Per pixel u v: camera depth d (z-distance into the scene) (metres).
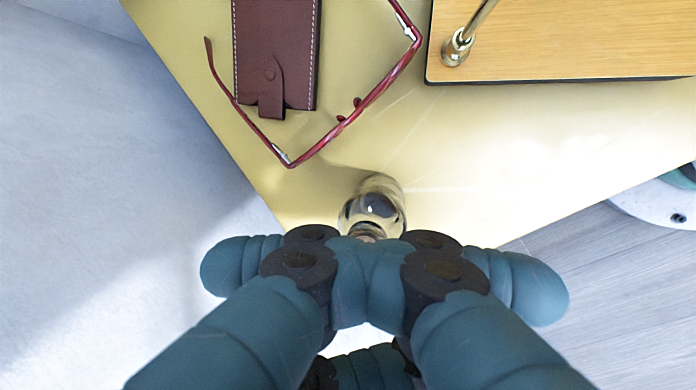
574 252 0.679
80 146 0.160
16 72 0.154
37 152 0.141
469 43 0.124
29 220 0.124
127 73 0.223
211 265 0.060
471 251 0.060
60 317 0.115
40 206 0.130
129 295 0.140
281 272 0.051
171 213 0.185
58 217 0.133
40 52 0.172
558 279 0.054
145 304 0.143
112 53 0.221
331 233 0.069
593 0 0.128
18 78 0.153
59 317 0.115
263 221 0.266
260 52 0.181
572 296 0.708
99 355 0.119
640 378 0.721
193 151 0.237
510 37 0.139
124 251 0.149
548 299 0.051
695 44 0.124
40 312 0.111
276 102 0.184
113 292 0.135
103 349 0.121
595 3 0.128
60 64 0.178
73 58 0.189
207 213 0.212
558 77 0.138
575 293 0.704
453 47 0.126
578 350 0.740
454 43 0.125
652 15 0.125
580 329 0.725
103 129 0.178
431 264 0.053
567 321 0.727
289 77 0.181
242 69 0.187
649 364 0.707
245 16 0.177
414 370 0.070
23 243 0.118
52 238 0.127
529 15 0.135
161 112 0.231
